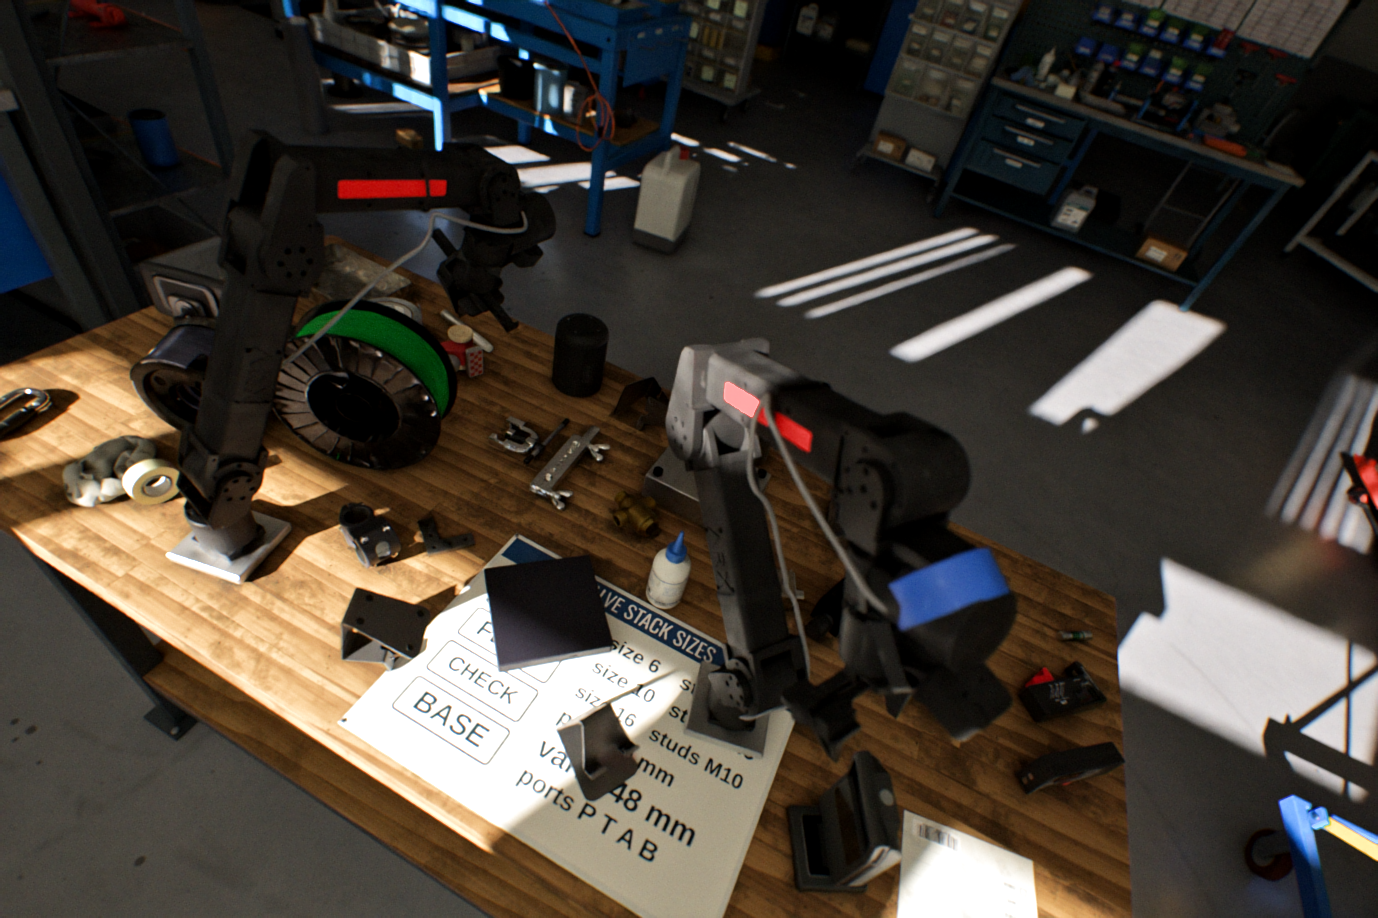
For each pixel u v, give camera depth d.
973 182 4.770
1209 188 7.051
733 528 0.633
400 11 3.845
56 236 1.674
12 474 0.793
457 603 0.788
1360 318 4.964
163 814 1.292
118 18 1.677
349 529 0.785
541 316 2.782
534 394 1.090
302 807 1.348
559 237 3.312
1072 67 4.143
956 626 0.390
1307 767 1.915
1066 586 1.018
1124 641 2.127
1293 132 8.387
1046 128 4.035
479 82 3.568
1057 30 4.242
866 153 4.806
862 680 0.504
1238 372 3.801
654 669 0.778
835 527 0.965
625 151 3.317
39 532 0.747
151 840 1.258
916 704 0.816
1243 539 2.652
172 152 1.964
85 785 1.299
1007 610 0.410
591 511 0.935
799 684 0.521
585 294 2.975
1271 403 3.598
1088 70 4.291
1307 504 2.937
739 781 0.704
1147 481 2.811
